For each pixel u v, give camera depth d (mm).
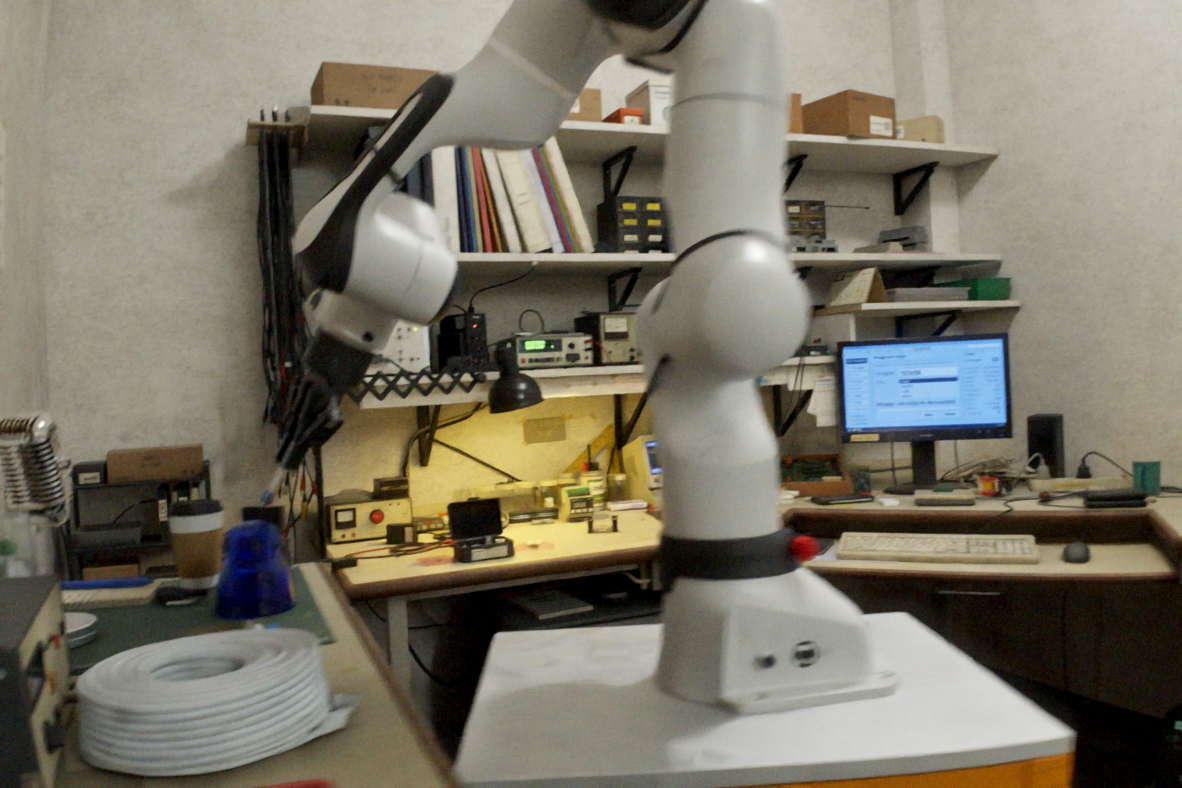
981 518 2311
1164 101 2369
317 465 1979
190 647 675
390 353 2324
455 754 2283
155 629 941
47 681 576
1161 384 2487
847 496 2567
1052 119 2783
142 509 2380
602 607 2294
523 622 2193
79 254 2318
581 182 2828
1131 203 2537
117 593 1081
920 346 2643
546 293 2788
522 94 918
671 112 852
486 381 2352
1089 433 2739
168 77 2392
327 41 2544
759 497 819
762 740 721
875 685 805
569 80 929
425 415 2636
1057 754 678
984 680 821
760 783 677
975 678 829
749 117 807
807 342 2982
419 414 2630
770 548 818
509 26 915
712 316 742
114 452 2170
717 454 813
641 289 2907
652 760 694
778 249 787
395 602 1941
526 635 1044
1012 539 2217
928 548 2206
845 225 3194
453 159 2346
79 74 2305
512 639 1032
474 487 2607
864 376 2679
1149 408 2531
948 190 3171
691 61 828
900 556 2194
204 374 2434
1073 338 2777
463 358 2388
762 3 822
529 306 2768
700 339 759
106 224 2341
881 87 3248
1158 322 2484
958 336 2617
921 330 3220
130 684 584
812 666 812
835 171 3168
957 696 788
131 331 2367
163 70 2386
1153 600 2526
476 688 2503
